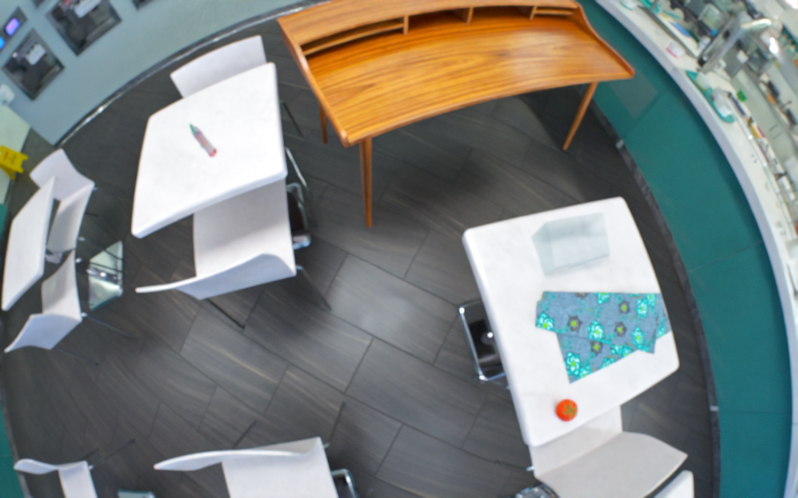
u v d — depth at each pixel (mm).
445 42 958
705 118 894
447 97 893
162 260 1548
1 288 1468
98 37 1110
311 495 936
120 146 1731
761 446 891
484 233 786
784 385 765
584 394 713
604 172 1715
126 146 1728
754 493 854
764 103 1154
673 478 1342
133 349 1443
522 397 712
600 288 767
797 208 791
